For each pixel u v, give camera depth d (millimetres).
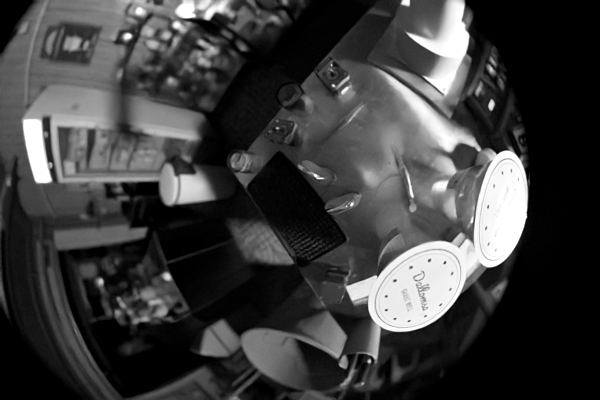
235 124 1676
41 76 431
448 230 118
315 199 278
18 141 506
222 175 1512
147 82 1150
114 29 710
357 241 228
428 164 151
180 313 822
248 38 1087
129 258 2233
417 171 165
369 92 207
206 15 703
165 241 1083
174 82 1389
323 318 503
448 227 119
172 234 1163
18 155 560
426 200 153
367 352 107
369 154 218
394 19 125
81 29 462
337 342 367
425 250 65
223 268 1245
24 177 754
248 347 615
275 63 1340
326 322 477
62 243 1545
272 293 1384
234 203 1692
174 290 940
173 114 1463
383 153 203
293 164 308
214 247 1349
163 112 1373
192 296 920
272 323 550
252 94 1526
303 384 368
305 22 1083
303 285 895
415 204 165
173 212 2665
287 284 1285
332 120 256
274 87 1362
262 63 1436
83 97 768
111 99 992
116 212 2621
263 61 1427
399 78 164
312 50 1092
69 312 874
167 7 828
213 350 902
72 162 796
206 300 953
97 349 1062
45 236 1291
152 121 1171
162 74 1057
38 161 527
